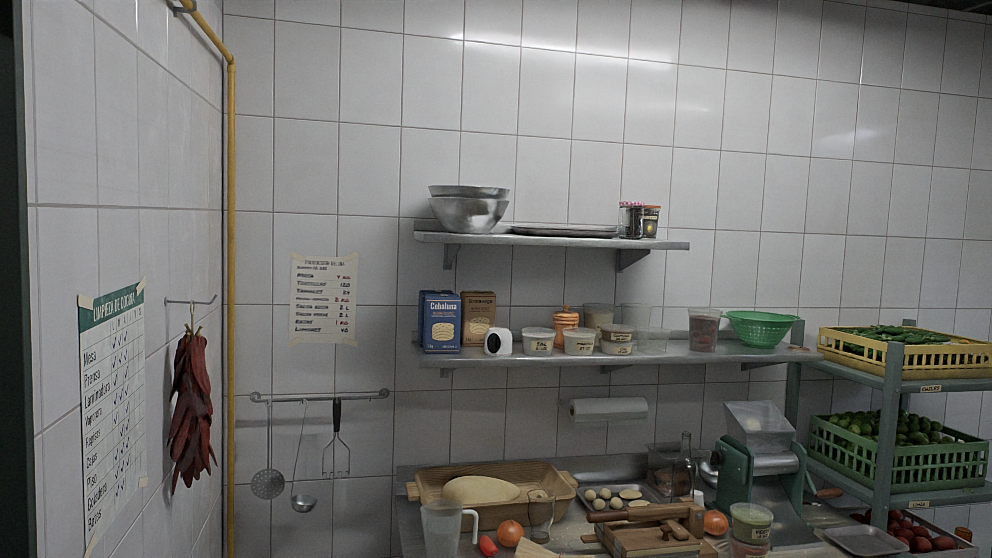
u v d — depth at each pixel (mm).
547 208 2216
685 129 2314
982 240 2700
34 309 800
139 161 1185
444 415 2198
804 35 2395
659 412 2402
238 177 1963
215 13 1813
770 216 2435
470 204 1877
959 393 2750
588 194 2247
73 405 919
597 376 2324
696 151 2333
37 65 797
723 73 2329
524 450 2283
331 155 2024
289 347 2047
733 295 2430
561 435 2313
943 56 2560
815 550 1902
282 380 2055
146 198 1230
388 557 2200
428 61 2068
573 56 2185
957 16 2555
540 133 2183
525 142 2173
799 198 2459
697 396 2435
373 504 2168
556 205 2222
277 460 2075
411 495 1937
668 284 2358
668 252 2345
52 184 842
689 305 2388
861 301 2577
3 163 742
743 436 2025
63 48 867
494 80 2127
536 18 2141
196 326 1652
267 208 1992
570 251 2252
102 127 1007
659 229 2328
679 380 2409
